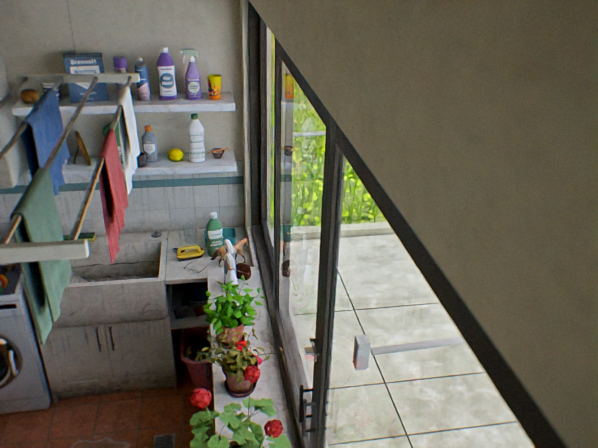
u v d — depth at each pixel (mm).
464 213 557
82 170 3148
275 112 2230
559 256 410
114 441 3276
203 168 3256
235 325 2486
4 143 2958
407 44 681
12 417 3407
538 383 446
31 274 1358
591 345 381
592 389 383
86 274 3571
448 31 568
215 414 1879
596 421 380
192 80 3093
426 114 636
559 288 412
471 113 530
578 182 384
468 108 536
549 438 511
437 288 743
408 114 691
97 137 3312
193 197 3595
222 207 3662
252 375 1843
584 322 387
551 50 405
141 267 3617
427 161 641
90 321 3231
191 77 3085
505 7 462
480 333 631
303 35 1333
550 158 414
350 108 955
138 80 2340
